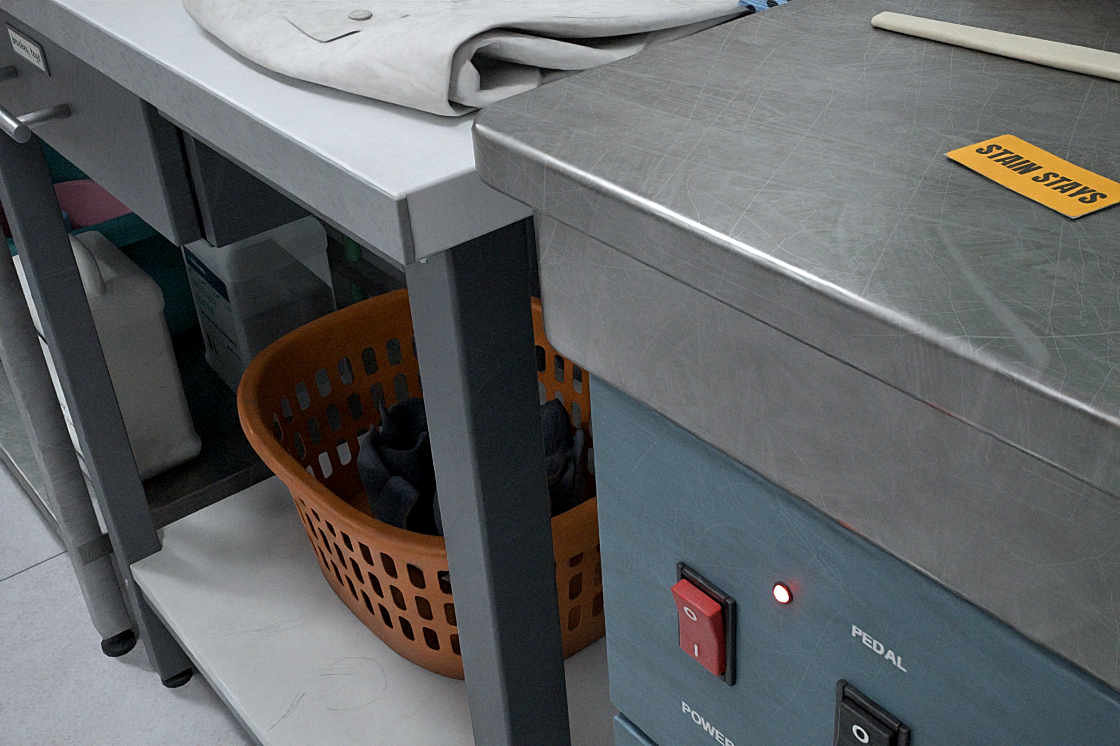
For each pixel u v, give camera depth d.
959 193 0.366
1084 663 0.329
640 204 0.377
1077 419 0.283
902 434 0.349
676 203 0.372
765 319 0.352
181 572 1.379
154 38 0.660
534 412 0.604
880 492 0.365
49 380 1.362
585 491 1.256
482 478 0.600
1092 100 0.414
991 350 0.299
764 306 0.350
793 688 0.442
